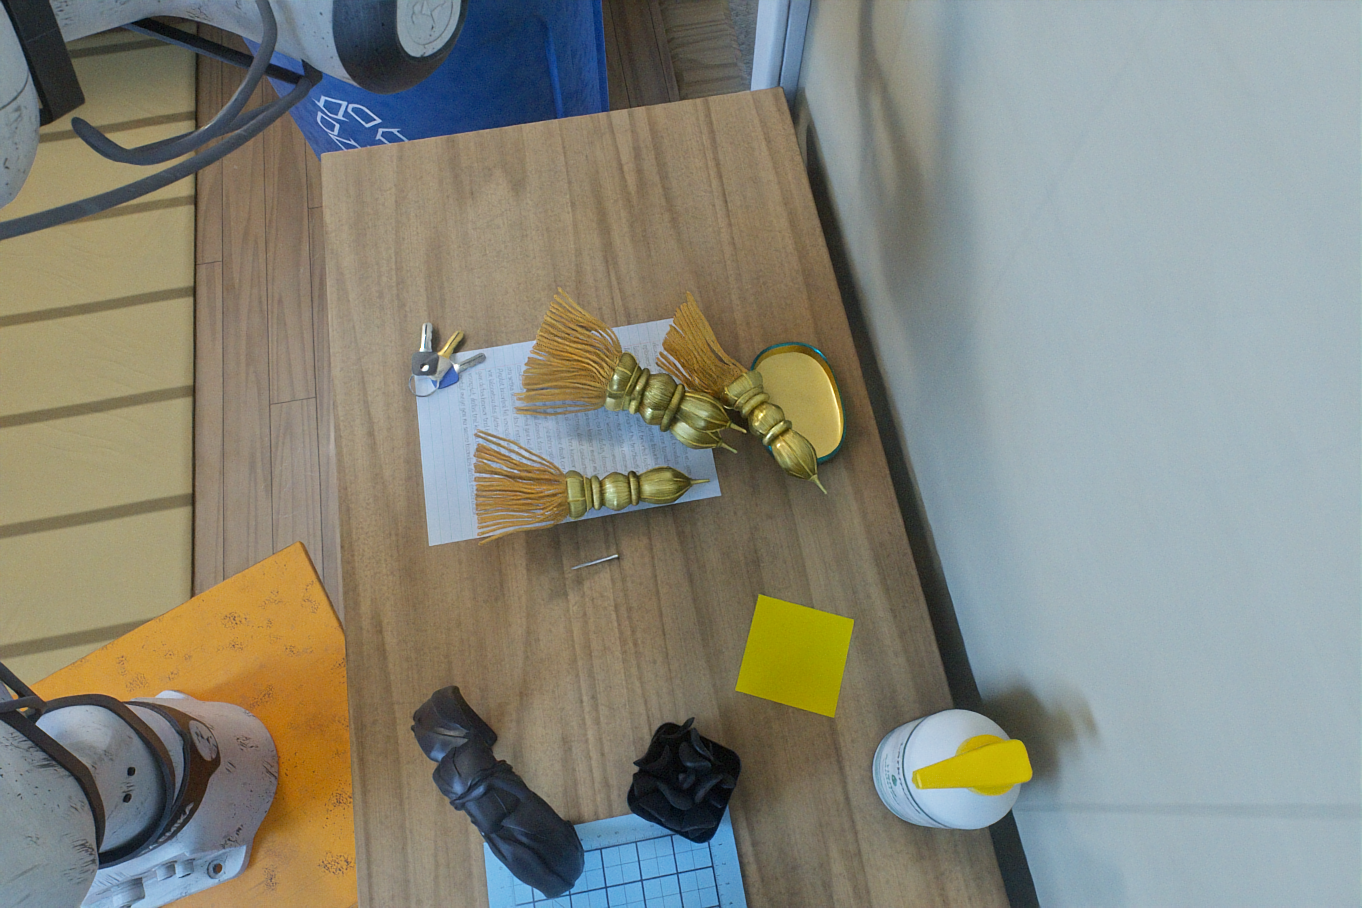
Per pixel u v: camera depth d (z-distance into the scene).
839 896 0.639
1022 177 0.494
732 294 0.809
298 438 1.625
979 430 0.614
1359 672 0.315
